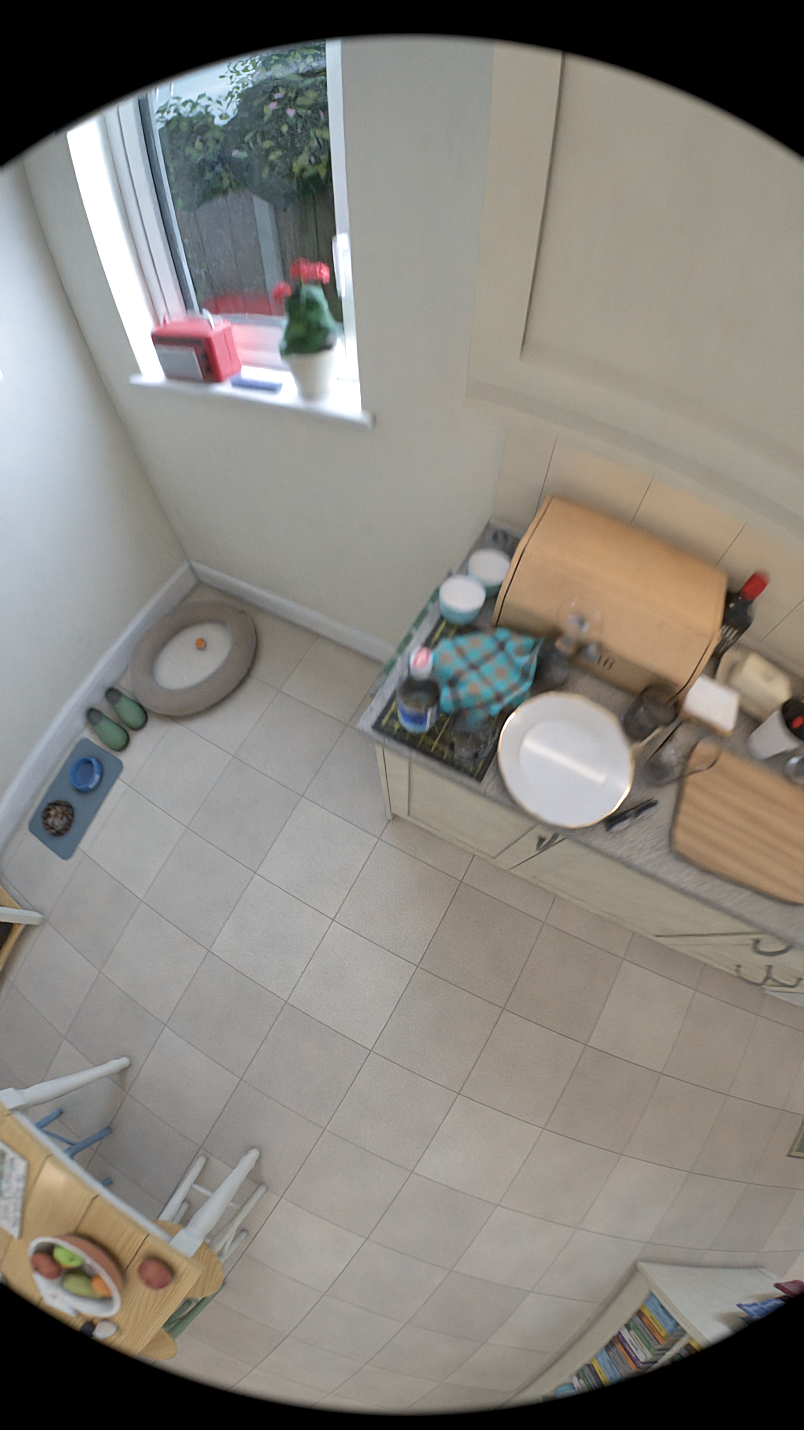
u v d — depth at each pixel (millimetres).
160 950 1486
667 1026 1379
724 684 892
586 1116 1262
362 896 1587
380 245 599
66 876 1576
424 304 679
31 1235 497
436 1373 750
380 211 539
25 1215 523
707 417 398
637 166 213
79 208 595
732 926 920
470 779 816
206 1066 1327
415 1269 1019
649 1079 1303
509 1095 1306
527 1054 1364
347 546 1432
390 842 1665
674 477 474
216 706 1880
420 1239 1078
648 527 863
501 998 1445
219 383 1032
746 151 144
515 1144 1231
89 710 1832
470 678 851
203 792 1731
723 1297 661
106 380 1177
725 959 1206
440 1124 1268
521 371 458
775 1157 1100
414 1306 938
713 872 741
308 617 1937
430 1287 981
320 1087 1317
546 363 435
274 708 1877
